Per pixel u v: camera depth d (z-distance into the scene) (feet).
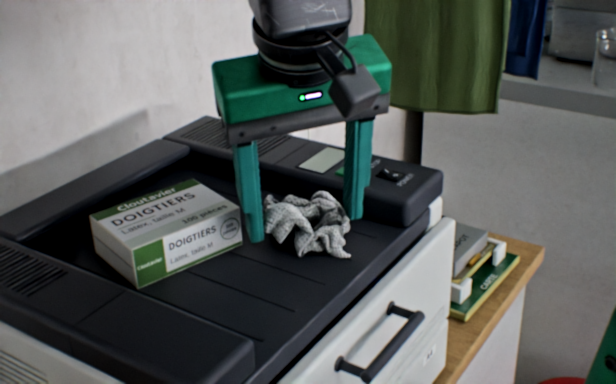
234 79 1.815
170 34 3.247
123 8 2.993
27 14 2.634
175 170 2.821
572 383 5.093
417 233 2.457
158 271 2.155
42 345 1.933
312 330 1.995
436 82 4.101
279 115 1.861
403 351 2.452
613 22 4.794
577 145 4.745
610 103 4.523
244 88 1.790
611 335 0.847
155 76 3.231
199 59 3.441
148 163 2.647
